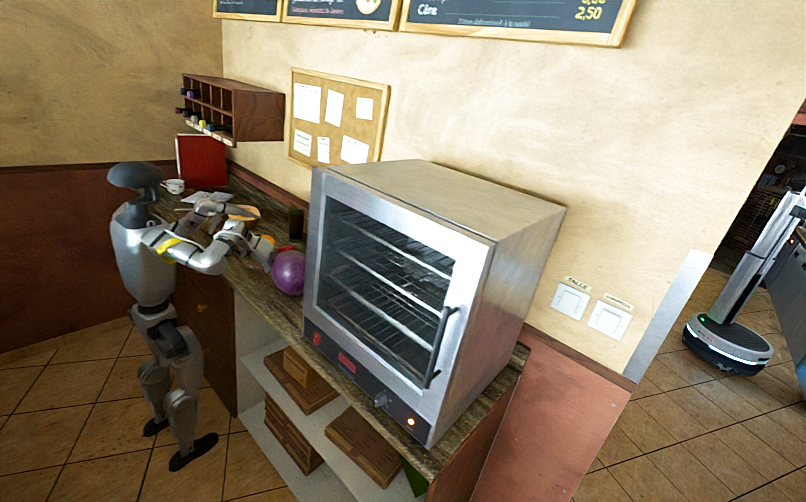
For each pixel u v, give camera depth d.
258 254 1.229
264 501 1.445
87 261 1.904
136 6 1.665
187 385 1.370
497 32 0.915
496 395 1.011
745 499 1.803
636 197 0.848
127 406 1.716
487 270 0.643
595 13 0.779
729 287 2.816
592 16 0.784
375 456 1.181
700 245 0.787
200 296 1.598
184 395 1.397
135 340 2.093
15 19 1.413
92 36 1.594
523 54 0.950
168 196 1.912
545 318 1.060
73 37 1.551
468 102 1.083
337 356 0.968
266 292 1.276
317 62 1.498
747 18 0.673
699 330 2.846
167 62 1.834
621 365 0.946
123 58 1.700
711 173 0.751
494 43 0.995
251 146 2.008
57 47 1.527
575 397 1.047
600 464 1.849
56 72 1.553
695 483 1.839
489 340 0.832
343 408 1.374
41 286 1.797
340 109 1.439
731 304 2.797
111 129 1.769
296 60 1.588
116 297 2.079
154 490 1.417
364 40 1.304
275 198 1.930
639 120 0.814
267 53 1.723
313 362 1.019
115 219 1.137
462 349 0.701
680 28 0.737
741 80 0.695
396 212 0.713
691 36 0.729
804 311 2.957
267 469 1.558
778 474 1.974
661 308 0.859
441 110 1.151
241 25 1.824
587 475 1.781
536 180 0.995
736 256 5.568
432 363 0.671
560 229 0.979
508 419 1.221
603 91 0.848
